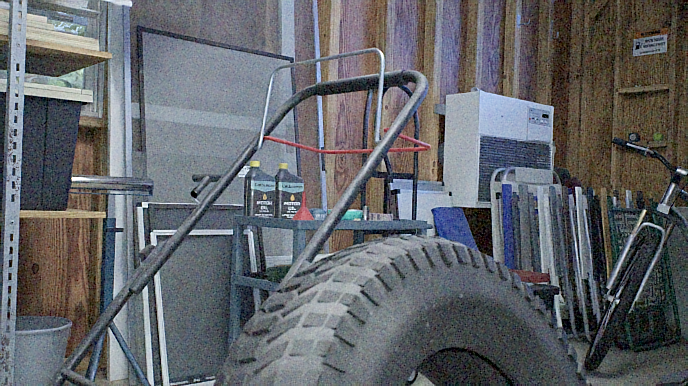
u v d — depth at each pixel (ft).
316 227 7.397
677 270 13.362
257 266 9.332
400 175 11.203
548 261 12.398
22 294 8.634
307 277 2.622
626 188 16.254
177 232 4.157
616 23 16.256
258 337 2.446
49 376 7.440
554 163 16.702
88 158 9.146
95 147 9.111
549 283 12.403
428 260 2.770
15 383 7.244
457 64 14.175
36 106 6.724
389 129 3.662
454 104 13.240
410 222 8.458
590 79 16.936
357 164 12.380
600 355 9.235
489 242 15.046
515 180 13.545
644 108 15.974
